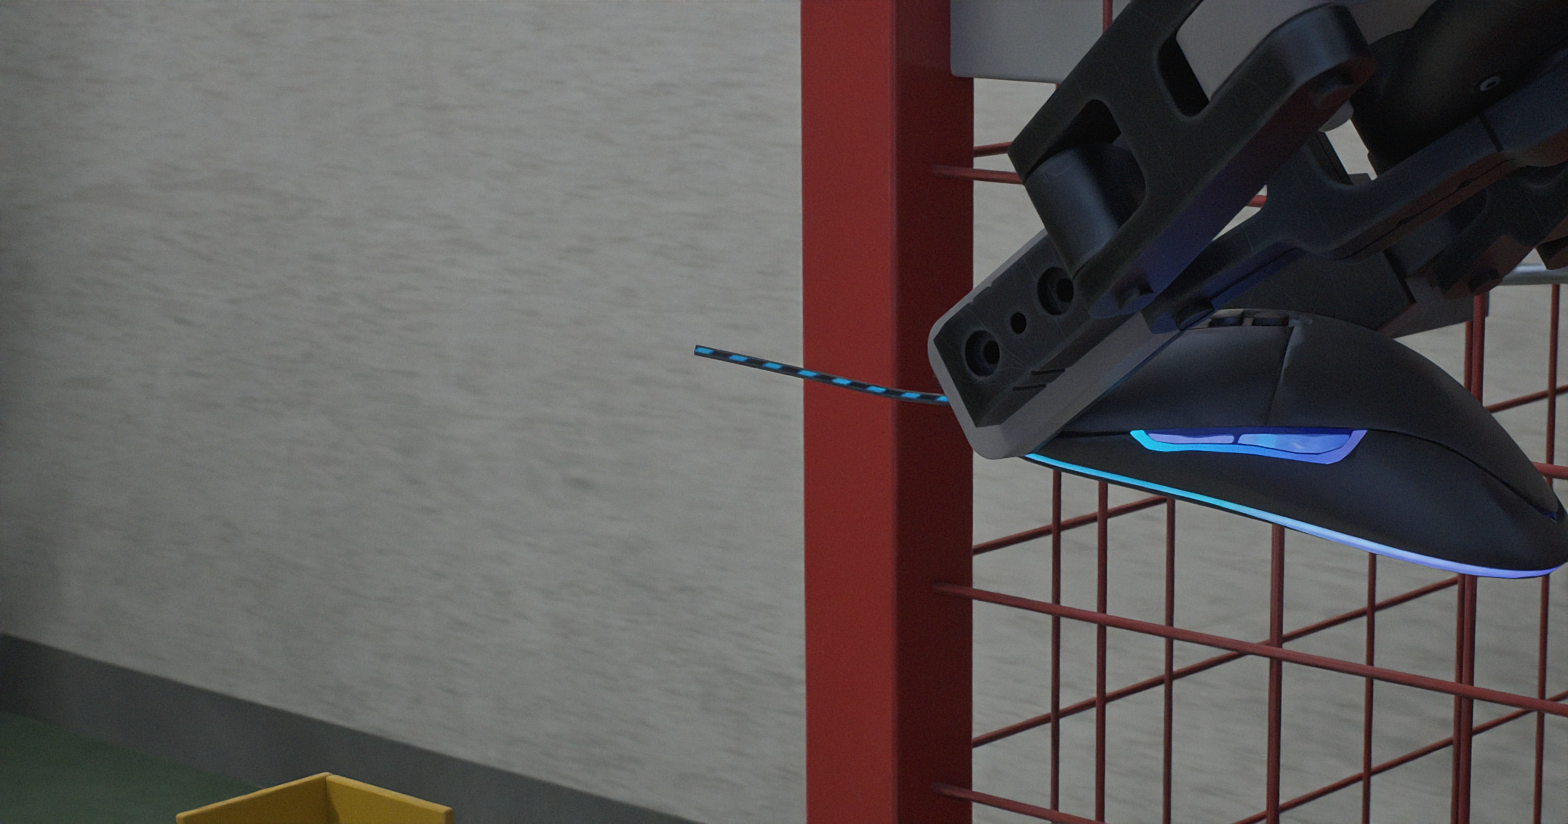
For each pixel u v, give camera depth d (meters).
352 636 3.872
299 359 3.863
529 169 3.566
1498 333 2.822
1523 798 2.871
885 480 0.812
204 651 4.060
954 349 0.473
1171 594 0.922
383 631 3.834
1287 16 0.392
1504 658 2.864
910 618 0.820
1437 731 2.919
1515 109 0.425
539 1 3.519
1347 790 2.990
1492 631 2.868
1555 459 2.803
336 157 3.769
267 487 3.935
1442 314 0.998
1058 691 0.889
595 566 3.587
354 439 3.819
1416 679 0.736
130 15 3.976
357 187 3.753
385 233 3.733
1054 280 0.461
